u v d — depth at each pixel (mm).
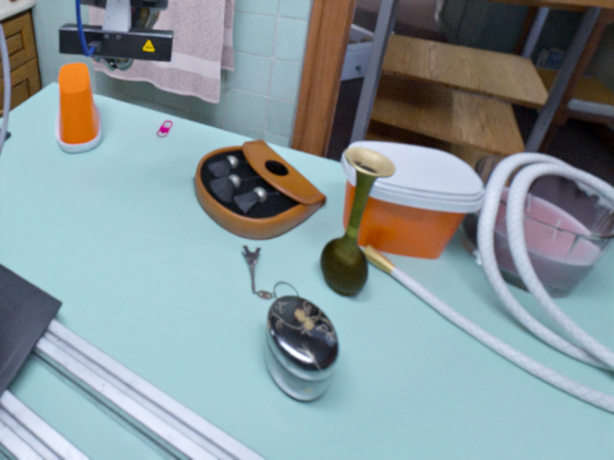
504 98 1267
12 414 328
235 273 472
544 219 464
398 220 462
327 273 440
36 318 396
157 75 984
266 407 351
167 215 557
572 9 1109
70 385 366
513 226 408
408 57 1551
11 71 1213
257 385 366
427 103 1611
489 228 421
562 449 320
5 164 670
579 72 1480
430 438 328
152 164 660
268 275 468
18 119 799
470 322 402
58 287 461
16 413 329
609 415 339
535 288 390
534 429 332
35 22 1281
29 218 559
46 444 310
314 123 915
